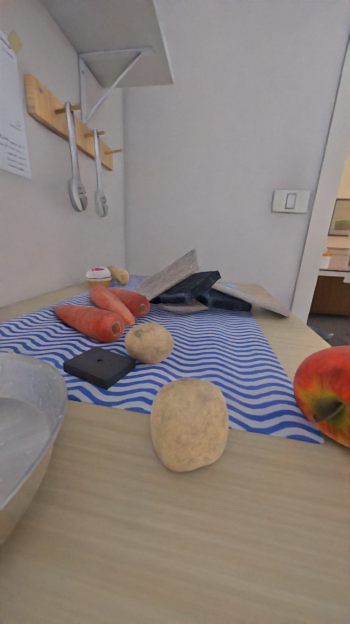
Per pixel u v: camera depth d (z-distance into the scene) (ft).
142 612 0.253
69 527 0.324
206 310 1.417
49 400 0.463
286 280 2.841
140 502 0.360
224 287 1.460
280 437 0.497
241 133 2.488
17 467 0.365
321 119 2.332
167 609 0.256
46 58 1.465
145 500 0.363
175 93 2.492
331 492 0.389
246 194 2.648
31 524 0.325
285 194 2.553
